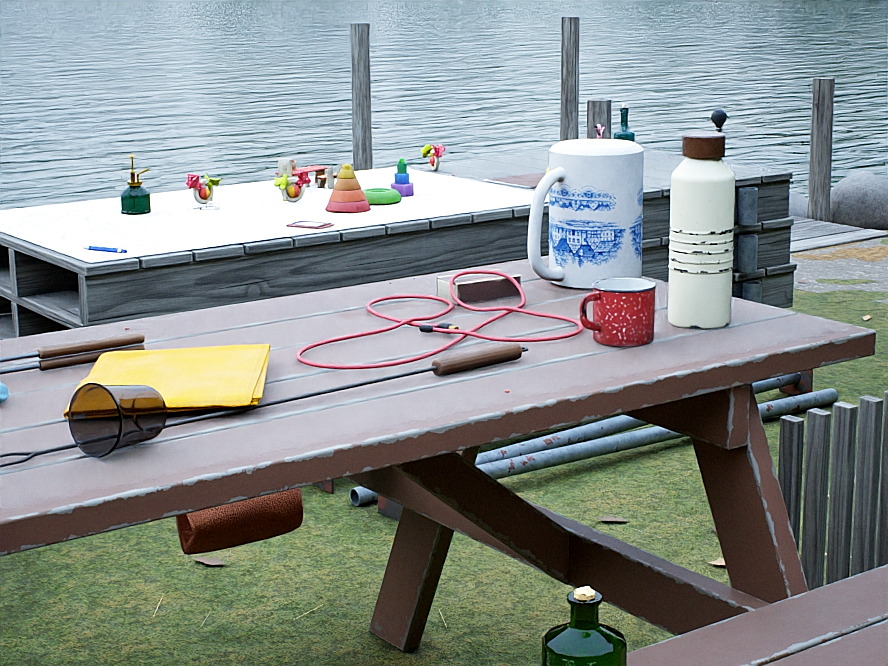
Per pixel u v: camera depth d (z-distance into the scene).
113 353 2.151
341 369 2.159
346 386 2.025
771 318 2.414
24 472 1.750
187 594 3.328
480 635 3.117
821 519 2.810
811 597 2.165
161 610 3.250
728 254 2.327
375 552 3.542
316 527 3.696
